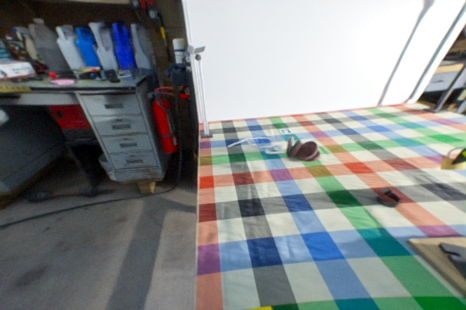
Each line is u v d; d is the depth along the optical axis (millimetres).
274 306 387
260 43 979
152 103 1440
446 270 431
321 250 474
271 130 1022
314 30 979
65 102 1344
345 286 414
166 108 1445
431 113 1082
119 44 1580
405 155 783
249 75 1050
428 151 799
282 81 1085
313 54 1033
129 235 1461
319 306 387
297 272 435
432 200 597
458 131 914
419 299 402
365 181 668
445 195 612
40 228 1575
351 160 770
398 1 969
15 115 1732
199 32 930
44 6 1659
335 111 1192
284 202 600
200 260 463
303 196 619
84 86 1231
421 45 1079
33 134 1850
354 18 977
